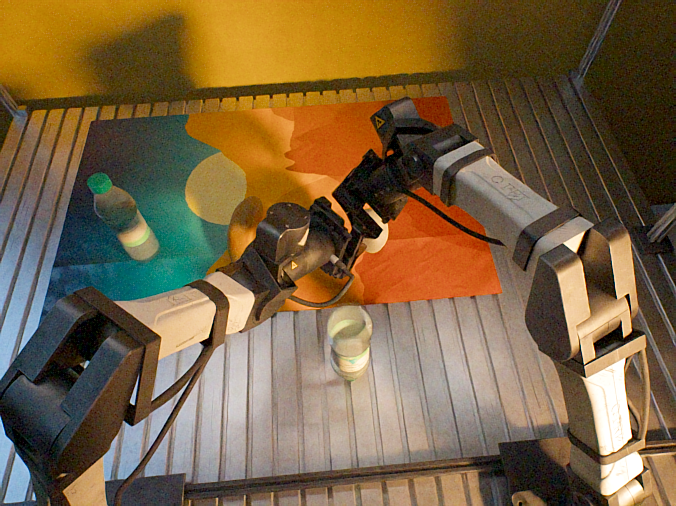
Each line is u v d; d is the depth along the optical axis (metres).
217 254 0.961
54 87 1.248
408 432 0.783
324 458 0.765
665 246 0.945
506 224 0.516
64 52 1.169
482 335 0.880
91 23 1.115
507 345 0.870
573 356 0.490
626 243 0.467
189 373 0.520
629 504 0.583
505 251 0.963
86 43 1.155
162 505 0.710
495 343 0.860
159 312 0.478
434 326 0.891
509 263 0.947
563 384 0.556
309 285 0.924
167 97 1.306
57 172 1.081
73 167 1.088
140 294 0.919
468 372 0.845
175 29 1.145
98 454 0.443
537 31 1.242
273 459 0.776
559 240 0.468
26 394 0.415
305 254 0.687
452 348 0.856
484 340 0.875
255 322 0.628
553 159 1.083
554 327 0.483
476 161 0.562
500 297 0.906
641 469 0.580
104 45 1.163
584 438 0.568
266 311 0.624
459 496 0.735
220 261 0.954
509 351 0.864
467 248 0.962
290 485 0.727
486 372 0.833
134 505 0.711
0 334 0.882
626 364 0.571
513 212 0.504
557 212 0.488
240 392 0.821
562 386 0.560
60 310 0.429
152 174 1.073
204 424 0.794
